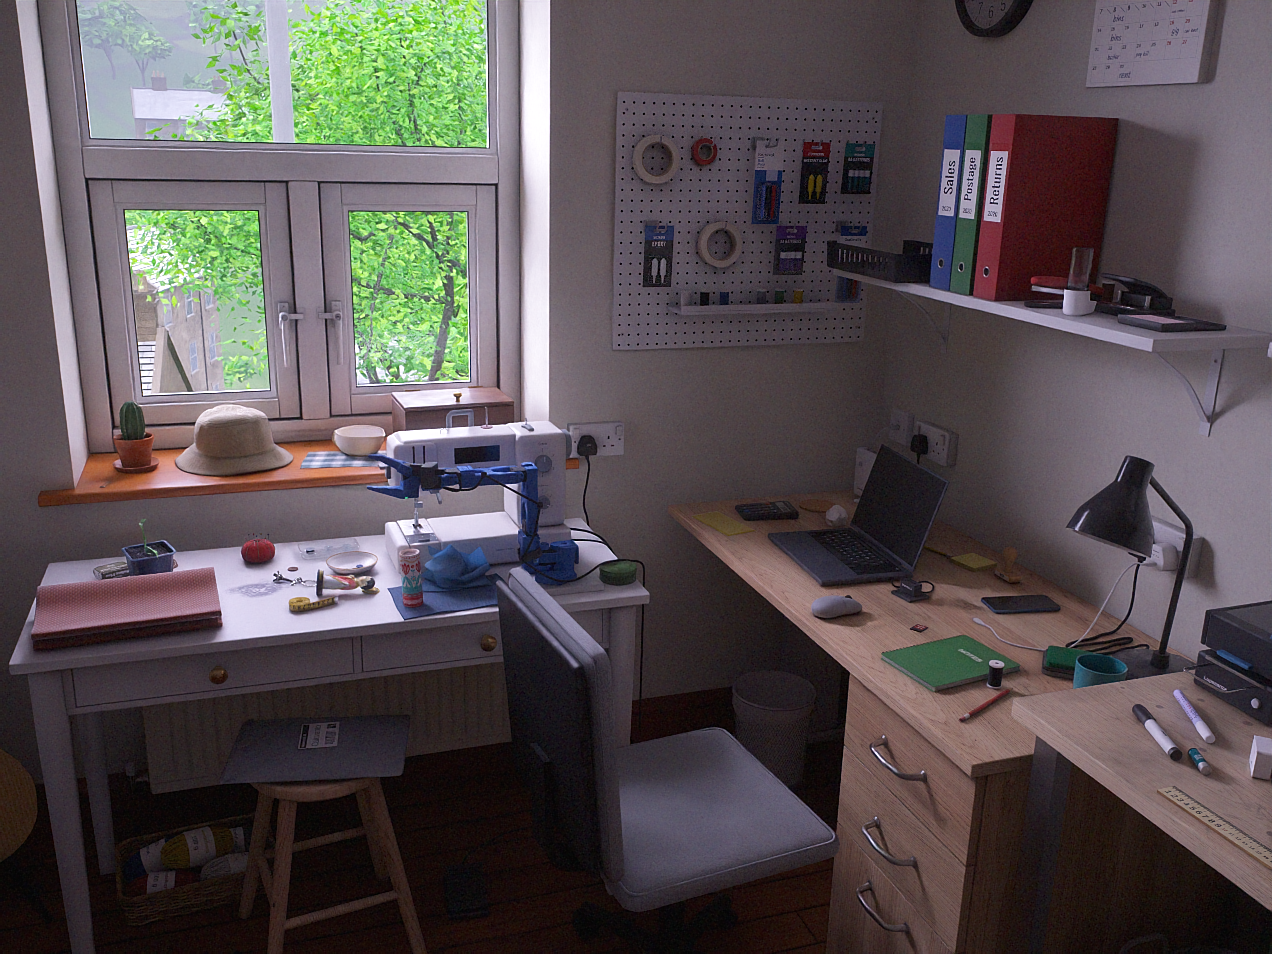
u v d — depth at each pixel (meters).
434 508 2.865
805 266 2.996
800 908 2.591
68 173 2.658
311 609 2.267
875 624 2.298
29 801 2.480
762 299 2.915
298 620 2.218
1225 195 2.059
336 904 2.561
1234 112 2.028
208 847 2.549
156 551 2.311
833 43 2.874
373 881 2.644
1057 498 2.546
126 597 2.192
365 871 2.678
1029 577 2.573
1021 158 2.224
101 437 2.841
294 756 2.239
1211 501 2.138
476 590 2.384
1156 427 2.254
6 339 2.443
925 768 1.954
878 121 2.950
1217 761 1.582
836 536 2.756
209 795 2.861
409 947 2.432
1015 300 2.312
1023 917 1.815
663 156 2.787
